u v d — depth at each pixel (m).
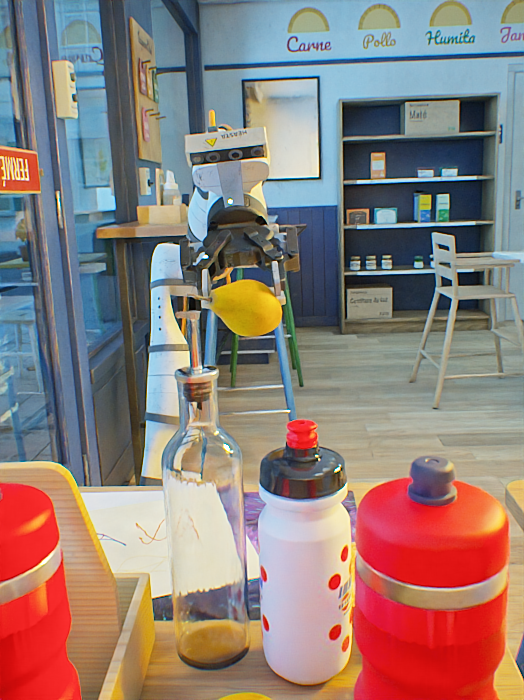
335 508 0.495
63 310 2.042
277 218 5.093
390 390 3.796
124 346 2.447
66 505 0.462
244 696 0.430
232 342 4.243
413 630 0.291
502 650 0.307
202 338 4.279
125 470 2.716
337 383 3.974
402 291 5.556
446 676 0.292
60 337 2.010
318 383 3.989
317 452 0.496
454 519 0.292
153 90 3.249
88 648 0.488
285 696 0.507
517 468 2.683
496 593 0.295
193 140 0.725
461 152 5.284
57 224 2.008
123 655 0.465
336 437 3.103
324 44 5.162
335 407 3.534
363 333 5.334
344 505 0.814
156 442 1.140
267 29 5.155
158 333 1.157
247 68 5.224
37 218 1.893
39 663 0.318
